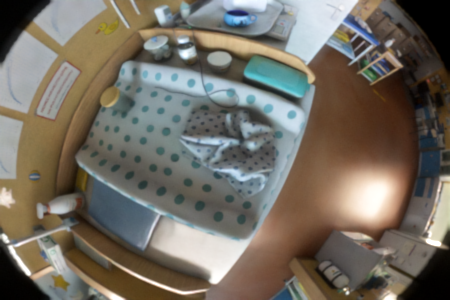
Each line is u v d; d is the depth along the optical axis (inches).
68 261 10.05
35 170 8.29
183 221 13.68
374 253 20.01
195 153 15.43
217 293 45.95
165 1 13.13
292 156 16.91
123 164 15.93
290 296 34.60
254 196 15.60
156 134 16.19
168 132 16.23
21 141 5.38
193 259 15.70
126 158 15.97
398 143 52.51
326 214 49.94
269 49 13.92
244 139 15.92
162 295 15.75
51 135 10.54
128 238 15.32
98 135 16.30
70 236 14.81
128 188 14.24
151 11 13.21
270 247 48.95
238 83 14.98
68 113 12.42
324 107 54.03
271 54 14.72
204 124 15.60
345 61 57.14
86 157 14.76
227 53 16.10
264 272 47.49
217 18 16.51
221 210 15.30
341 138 52.81
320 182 51.27
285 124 16.14
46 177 10.52
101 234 15.36
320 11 19.72
